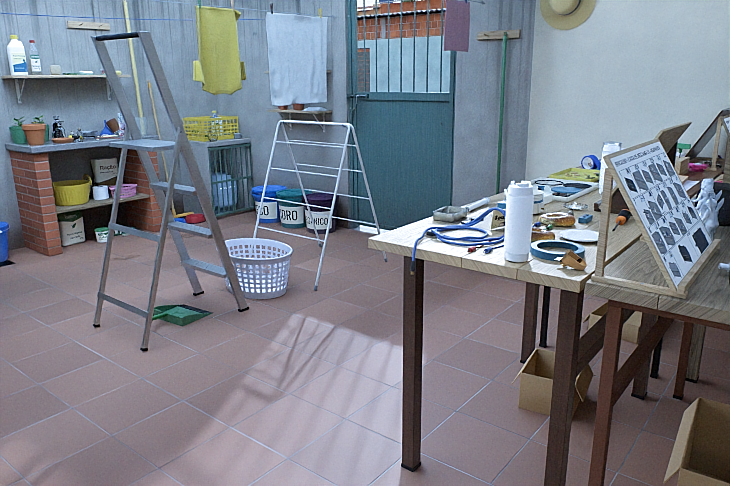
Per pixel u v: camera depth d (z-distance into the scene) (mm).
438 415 2216
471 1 3855
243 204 5697
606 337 1325
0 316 3177
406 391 1839
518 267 1386
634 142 3416
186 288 3584
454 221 1814
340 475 1884
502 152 3948
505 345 2789
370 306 3279
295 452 2004
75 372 2561
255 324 3052
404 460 1910
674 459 1593
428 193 4447
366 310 3224
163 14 5100
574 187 2298
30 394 2382
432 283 3638
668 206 1360
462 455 1979
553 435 1546
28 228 4379
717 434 1823
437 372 2539
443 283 3634
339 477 1875
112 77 2858
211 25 3711
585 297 3386
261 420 2193
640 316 3097
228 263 3091
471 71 3962
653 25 3224
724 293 1207
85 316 3170
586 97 3530
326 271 3878
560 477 1560
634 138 3411
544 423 2159
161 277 3787
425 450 2008
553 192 2222
